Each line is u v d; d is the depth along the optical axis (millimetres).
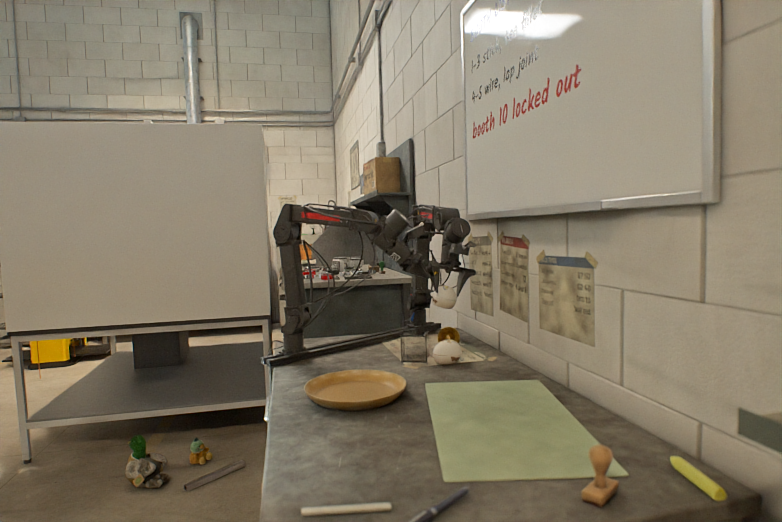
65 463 2535
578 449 858
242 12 6050
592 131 1064
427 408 1087
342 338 1824
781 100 666
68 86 5709
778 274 683
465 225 1482
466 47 1754
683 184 826
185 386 3046
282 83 6203
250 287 2730
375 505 699
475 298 1805
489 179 1612
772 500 702
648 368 945
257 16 6090
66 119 5708
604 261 1064
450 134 2001
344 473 805
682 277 852
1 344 5290
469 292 1869
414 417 1037
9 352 5110
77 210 2508
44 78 5651
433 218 1596
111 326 2584
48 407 2722
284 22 6160
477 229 1764
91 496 2202
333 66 6148
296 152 6292
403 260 1439
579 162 1117
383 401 1086
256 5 6079
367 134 3932
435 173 2220
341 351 1627
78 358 4665
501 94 1495
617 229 1017
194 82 5778
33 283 2481
